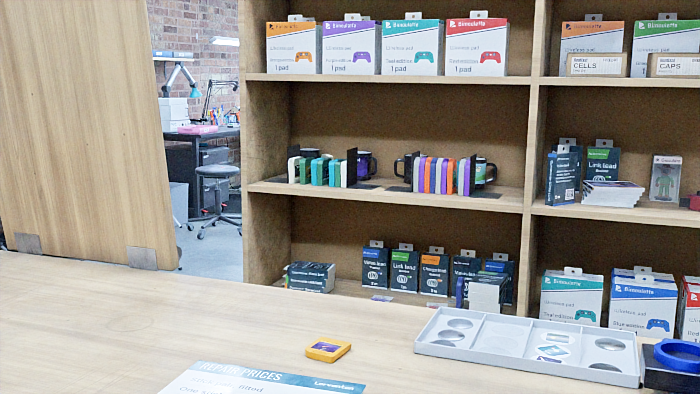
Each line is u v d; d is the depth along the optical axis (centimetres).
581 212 186.6
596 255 219.5
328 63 214.5
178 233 531.9
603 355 83.0
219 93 710.1
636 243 214.5
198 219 535.0
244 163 221.8
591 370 76.4
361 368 79.5
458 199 201.2
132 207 115.3
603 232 217.5
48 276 113.5
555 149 214.4
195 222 571.4
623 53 186.7
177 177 581.9
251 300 102.7
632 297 196.4
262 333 89.8
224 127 637.5
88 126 113.4
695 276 210.0
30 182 122.1
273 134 238.2
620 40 199.2
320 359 81.3
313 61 216.2
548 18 197.3
